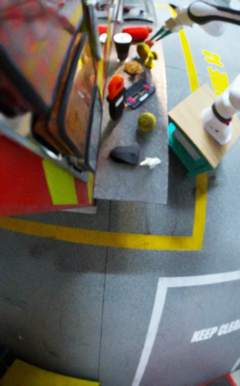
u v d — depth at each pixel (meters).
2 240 1.178
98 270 1.149
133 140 0.606
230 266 1.114
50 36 0.080
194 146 0.794
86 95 0.222
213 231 1.131
